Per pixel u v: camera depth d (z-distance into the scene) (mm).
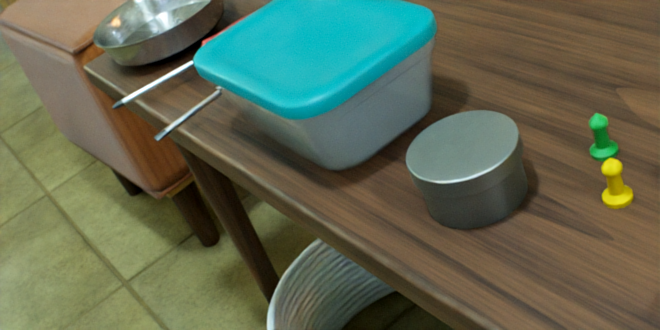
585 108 571
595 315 428
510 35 683
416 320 1108
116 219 1573
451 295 476
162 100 813
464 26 722
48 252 1565
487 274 479
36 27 1273
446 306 476
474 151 508
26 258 1575
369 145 627
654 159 505
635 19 638
